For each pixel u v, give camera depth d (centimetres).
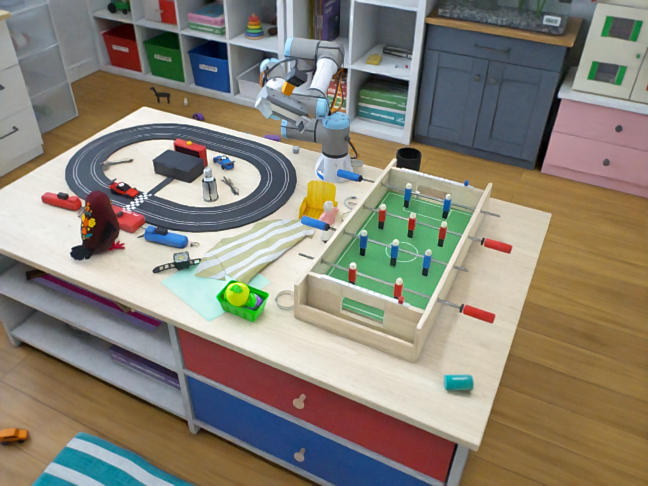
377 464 142.3
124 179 191.0
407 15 327.4
